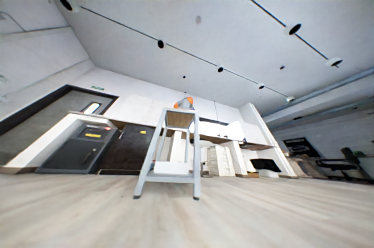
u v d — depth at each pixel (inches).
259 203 18.21
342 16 52.82
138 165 41.21
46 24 53.67
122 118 53.80
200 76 94.90
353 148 107.65
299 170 97.52
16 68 47.88
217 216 12.68
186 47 71.75
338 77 86.85
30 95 55.10
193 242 8.27
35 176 27.61
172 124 45.82
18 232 8.12
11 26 43.46
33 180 23.52
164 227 9.91
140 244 7.74
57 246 7.12
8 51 44.43
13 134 47.91
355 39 61.54
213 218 12.15
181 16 56.65
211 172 66.92
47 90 61.87
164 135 42.97
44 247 6.98
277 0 49.13
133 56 80.47
